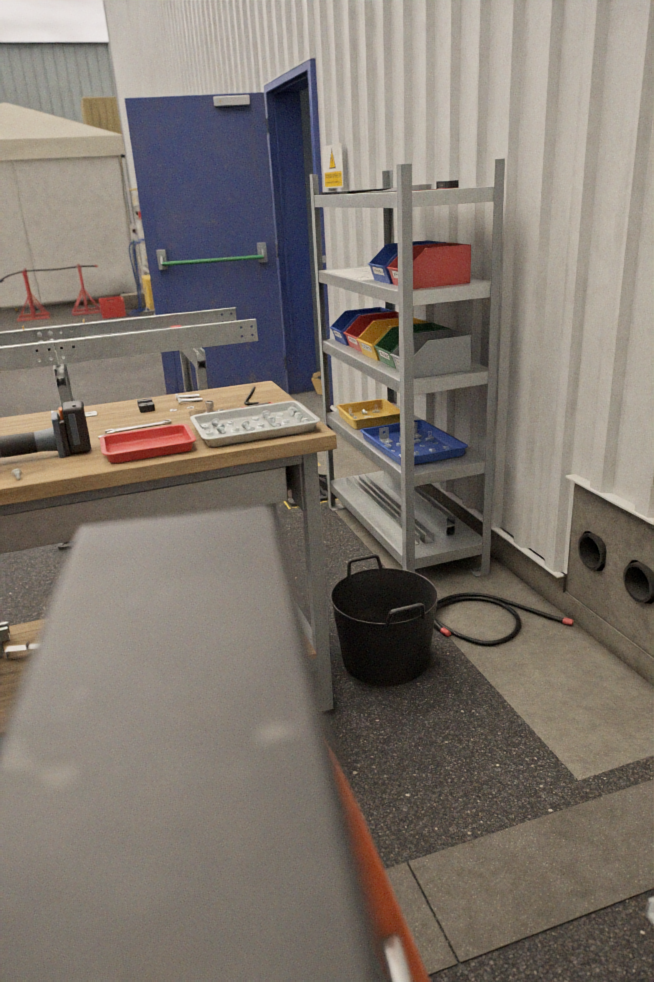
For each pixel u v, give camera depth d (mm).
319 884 246
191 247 4978
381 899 675
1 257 10370
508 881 1599
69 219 10481
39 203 10286
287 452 1766
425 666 2299
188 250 4983
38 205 10290
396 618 2477
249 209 4947
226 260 4964
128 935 233
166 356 5228
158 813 278
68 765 305
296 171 4979
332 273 2965
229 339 3352
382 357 2727
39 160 10101
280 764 298
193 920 236
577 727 2036
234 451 1720
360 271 2967
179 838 267
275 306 5220
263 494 1906
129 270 10968
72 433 1721
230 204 4916
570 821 1738
